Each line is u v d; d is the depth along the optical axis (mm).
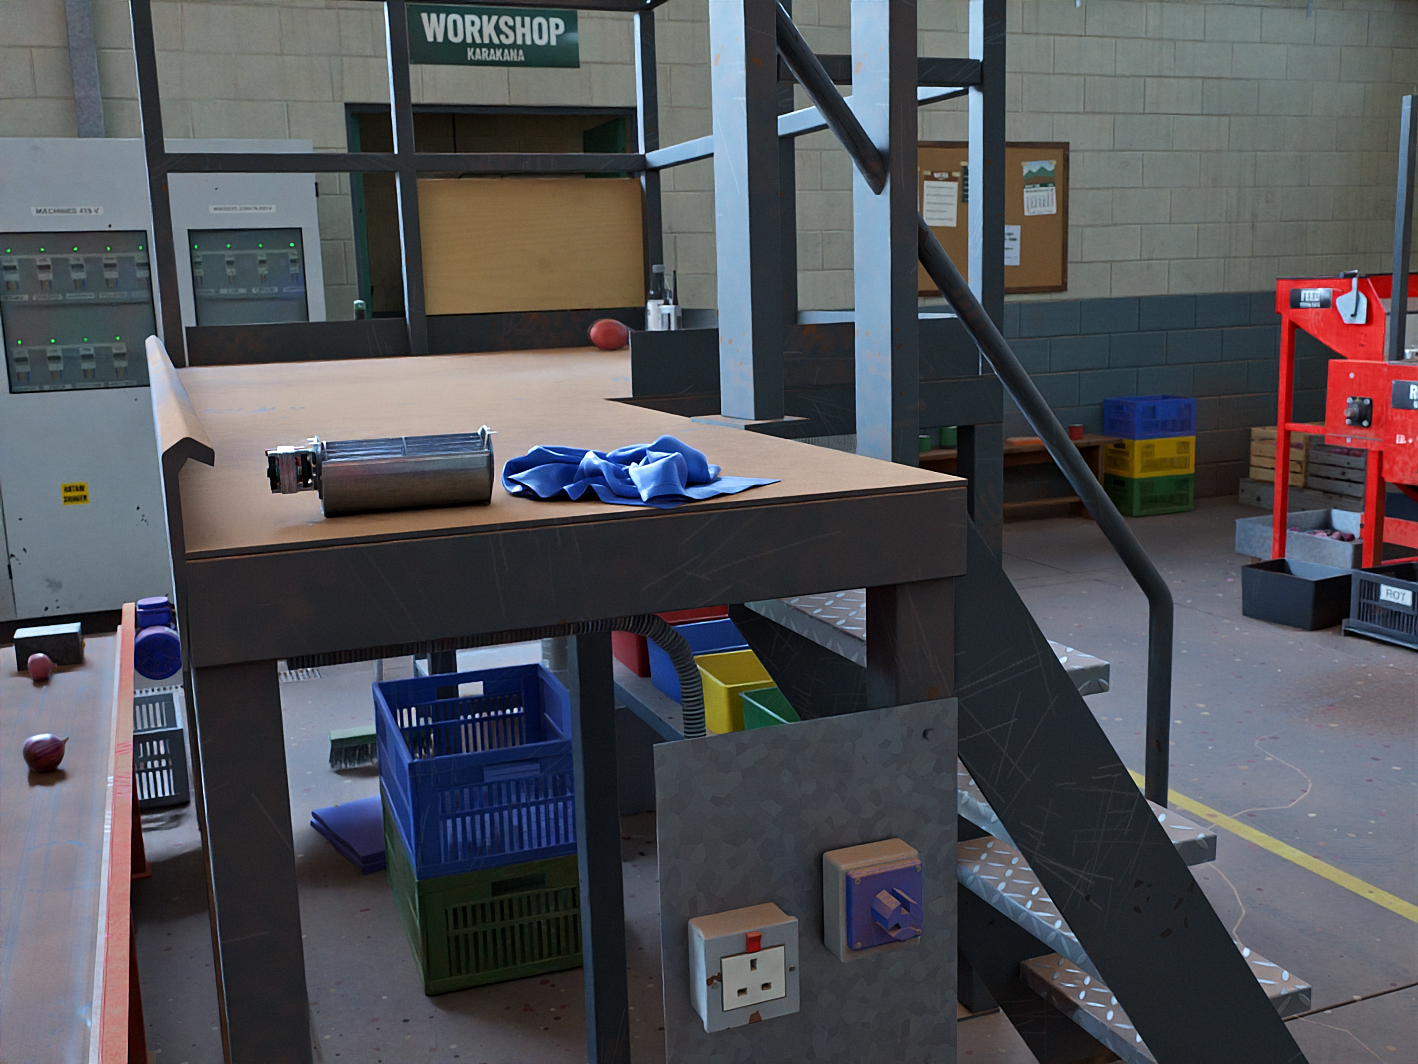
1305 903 3062
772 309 1690
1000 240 2391
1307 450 7676
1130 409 7758
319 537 1027
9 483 5625
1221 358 8284
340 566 1027
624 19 6668
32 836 2342
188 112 6036
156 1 5927
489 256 3819
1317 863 3261
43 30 5787
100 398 5699
